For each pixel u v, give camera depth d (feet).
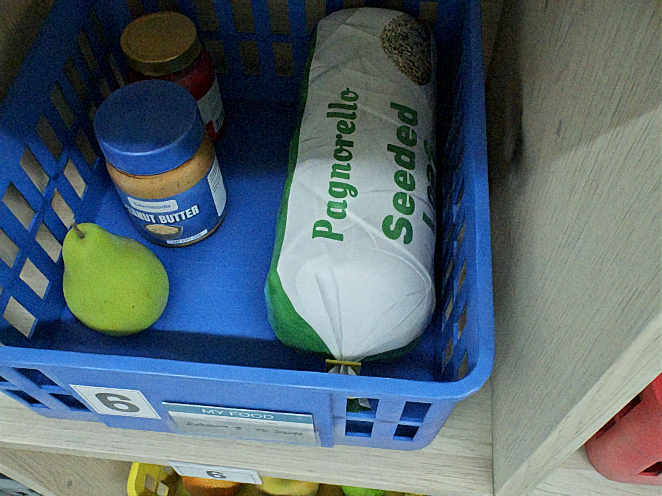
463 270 1.651
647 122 0.699
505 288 1.415
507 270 1.409
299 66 1.875
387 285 1.220
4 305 1.374
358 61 1.511
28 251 1.453
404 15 1.613
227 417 1.222
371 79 1.483
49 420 1.467
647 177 0.687
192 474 1.473
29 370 1.479
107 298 1.396
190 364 1.041
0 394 1.503
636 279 0.694
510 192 1.447
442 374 1.398
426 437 1.306
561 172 1.032
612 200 0.788
